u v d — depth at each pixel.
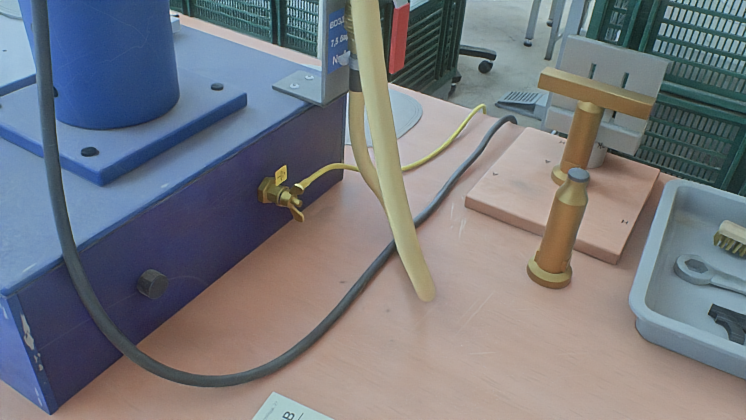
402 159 0.694
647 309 0.484
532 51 2.871
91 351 0.430
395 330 0.497
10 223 0.399
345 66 0.548
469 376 0.466
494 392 0.457
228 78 0.577
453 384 0.460
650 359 0.491
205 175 0.466
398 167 0.366
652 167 0.688
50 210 0.412
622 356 0.491
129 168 0.447
